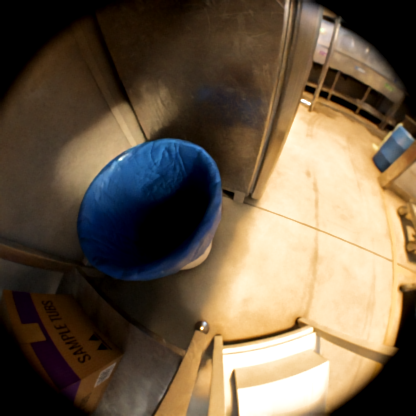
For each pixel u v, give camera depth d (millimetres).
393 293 307
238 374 228
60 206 327
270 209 651
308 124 1031
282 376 178
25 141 161
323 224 581
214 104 304
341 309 379
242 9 88
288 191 690
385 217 525
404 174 411
